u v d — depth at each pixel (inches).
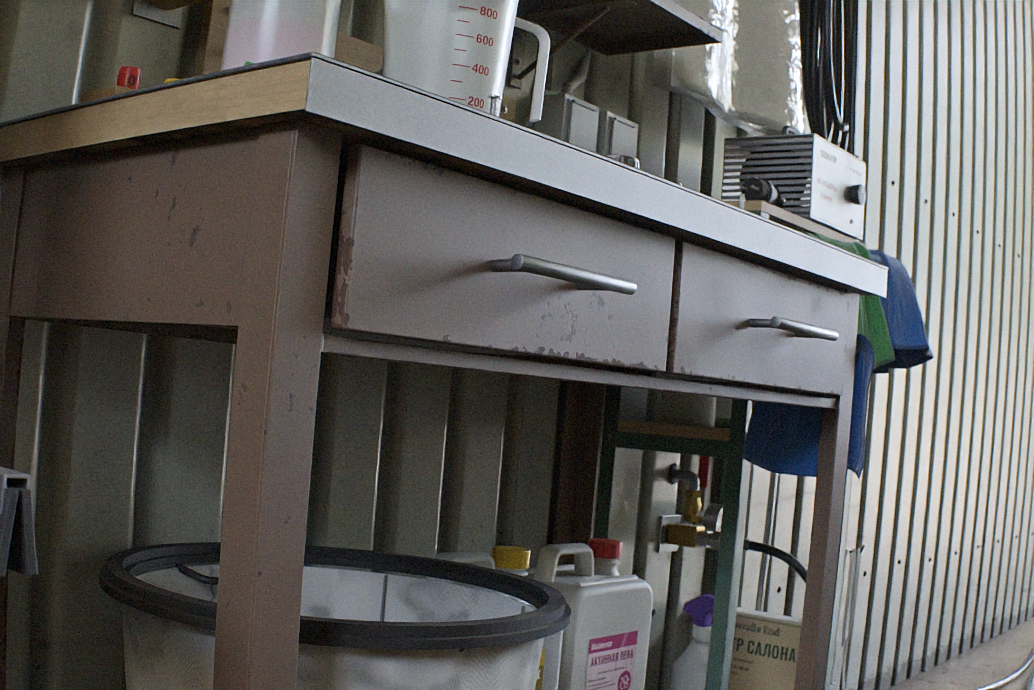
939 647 123.07
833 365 55.07
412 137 31.50
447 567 48.42
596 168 38.09
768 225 47.56
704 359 45.49
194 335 46.84
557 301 38.09
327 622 33.76
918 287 111.26
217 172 32.06
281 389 29.80
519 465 64.02
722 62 71.92
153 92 33.10
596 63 68.66
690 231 42.78
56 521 42.69
